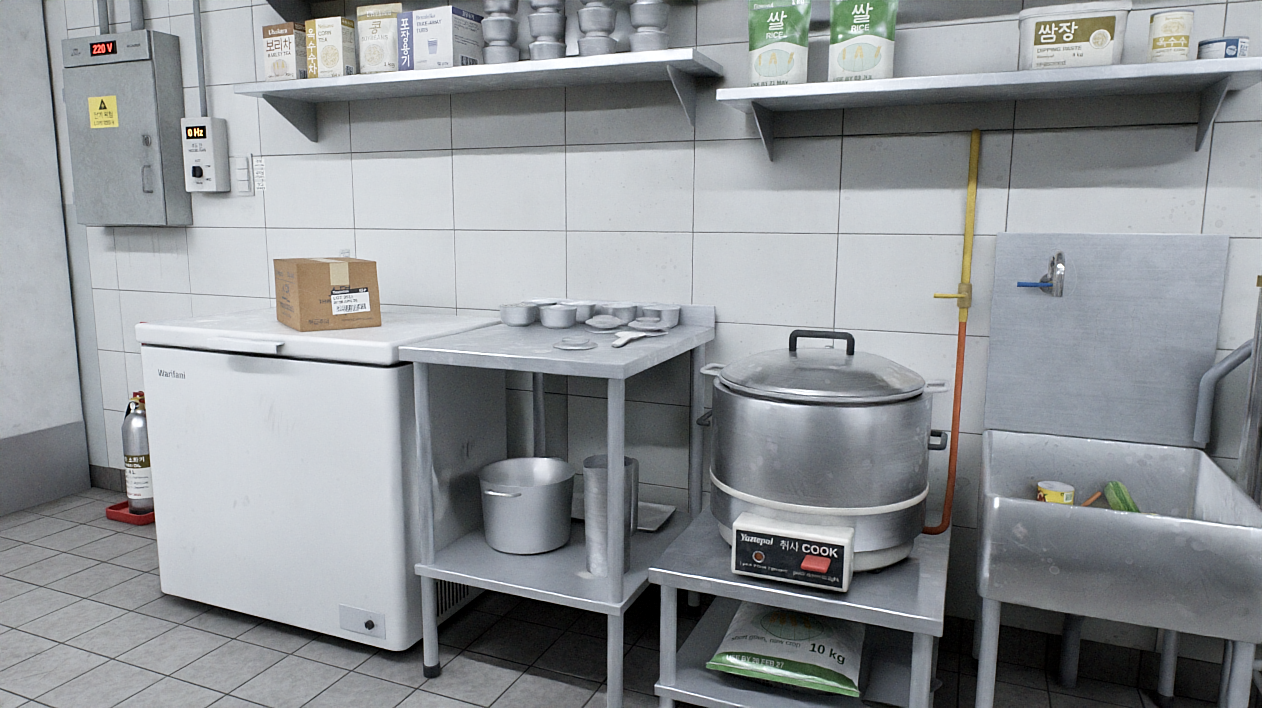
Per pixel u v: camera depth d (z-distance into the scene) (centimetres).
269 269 299.7
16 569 273.3
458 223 265.2
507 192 256.6
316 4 275.1
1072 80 170.3
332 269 221.0
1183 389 190.7
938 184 207.8
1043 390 202.3
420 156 267.3
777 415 170.8
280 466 220.7
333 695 201.7
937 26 203.1
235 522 230.6
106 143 306.0
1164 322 190.3
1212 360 187.7
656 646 225.4
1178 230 189.3
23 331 325.4
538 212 253.4
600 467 205.2
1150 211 190.9
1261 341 161.8
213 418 228.2
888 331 217.8
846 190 216.8
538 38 226.0
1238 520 160.7
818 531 167.7
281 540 224.5
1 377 319.1
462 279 267.7
